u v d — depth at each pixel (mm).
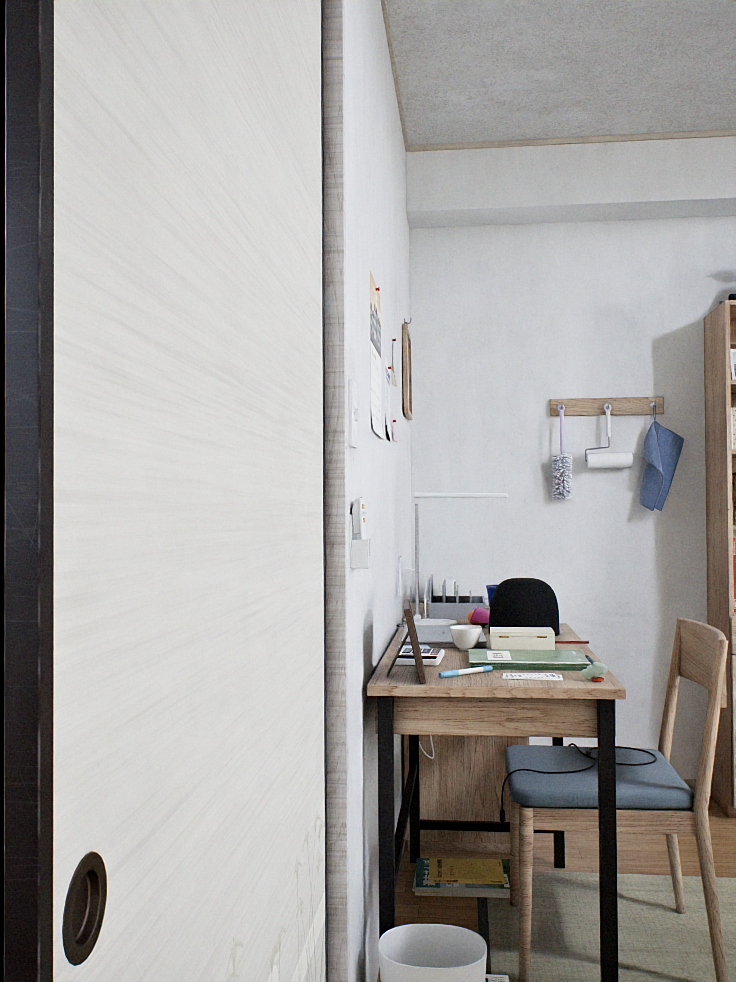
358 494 1752
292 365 1226
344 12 1536
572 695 1730
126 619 619
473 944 1708
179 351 739
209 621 819
